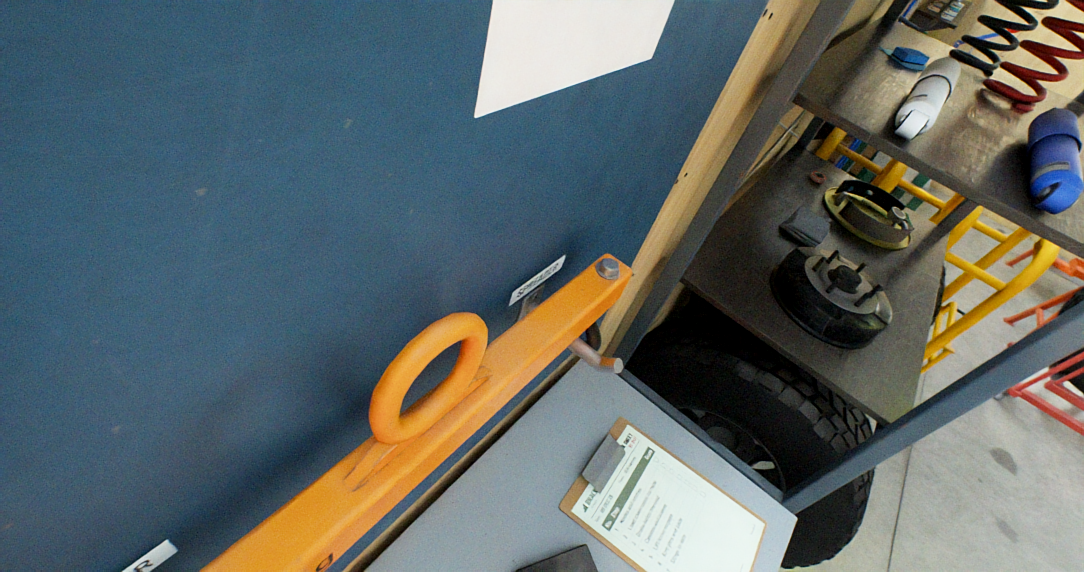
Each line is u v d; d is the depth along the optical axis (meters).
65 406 0.193
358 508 0.331
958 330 1.994
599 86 0.380
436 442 0.375
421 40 0.220
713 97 0.648
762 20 0.663
